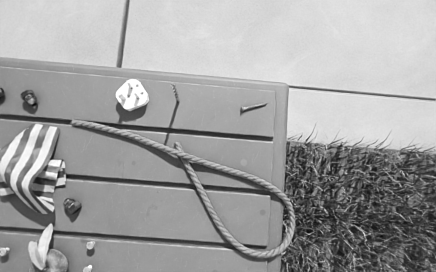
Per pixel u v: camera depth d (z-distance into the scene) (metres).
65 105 0.567
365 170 1.136
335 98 1.179
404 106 1.186
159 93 0.578
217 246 0.553
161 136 0.568
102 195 0.549
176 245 0.544
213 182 0.560
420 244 1.114
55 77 0.574
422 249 1.112
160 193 0.554
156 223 0.546
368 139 1.163
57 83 0.572
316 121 1.163
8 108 0.562
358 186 1.133
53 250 0.516
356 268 1.093
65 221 0.540
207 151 0.568
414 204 1.133
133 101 0.554
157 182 0.564
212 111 0.578
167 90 0.580
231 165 0.566
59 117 0.564
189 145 0.568
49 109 0.565
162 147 0.549
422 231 1.121
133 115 0.570
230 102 0.582
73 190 0.548
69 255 0.533
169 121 0.572
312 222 1.029
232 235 0.549
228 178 0.563
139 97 0.556
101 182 0.553
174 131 0.578
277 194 0.558
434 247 1.112
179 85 0.582
